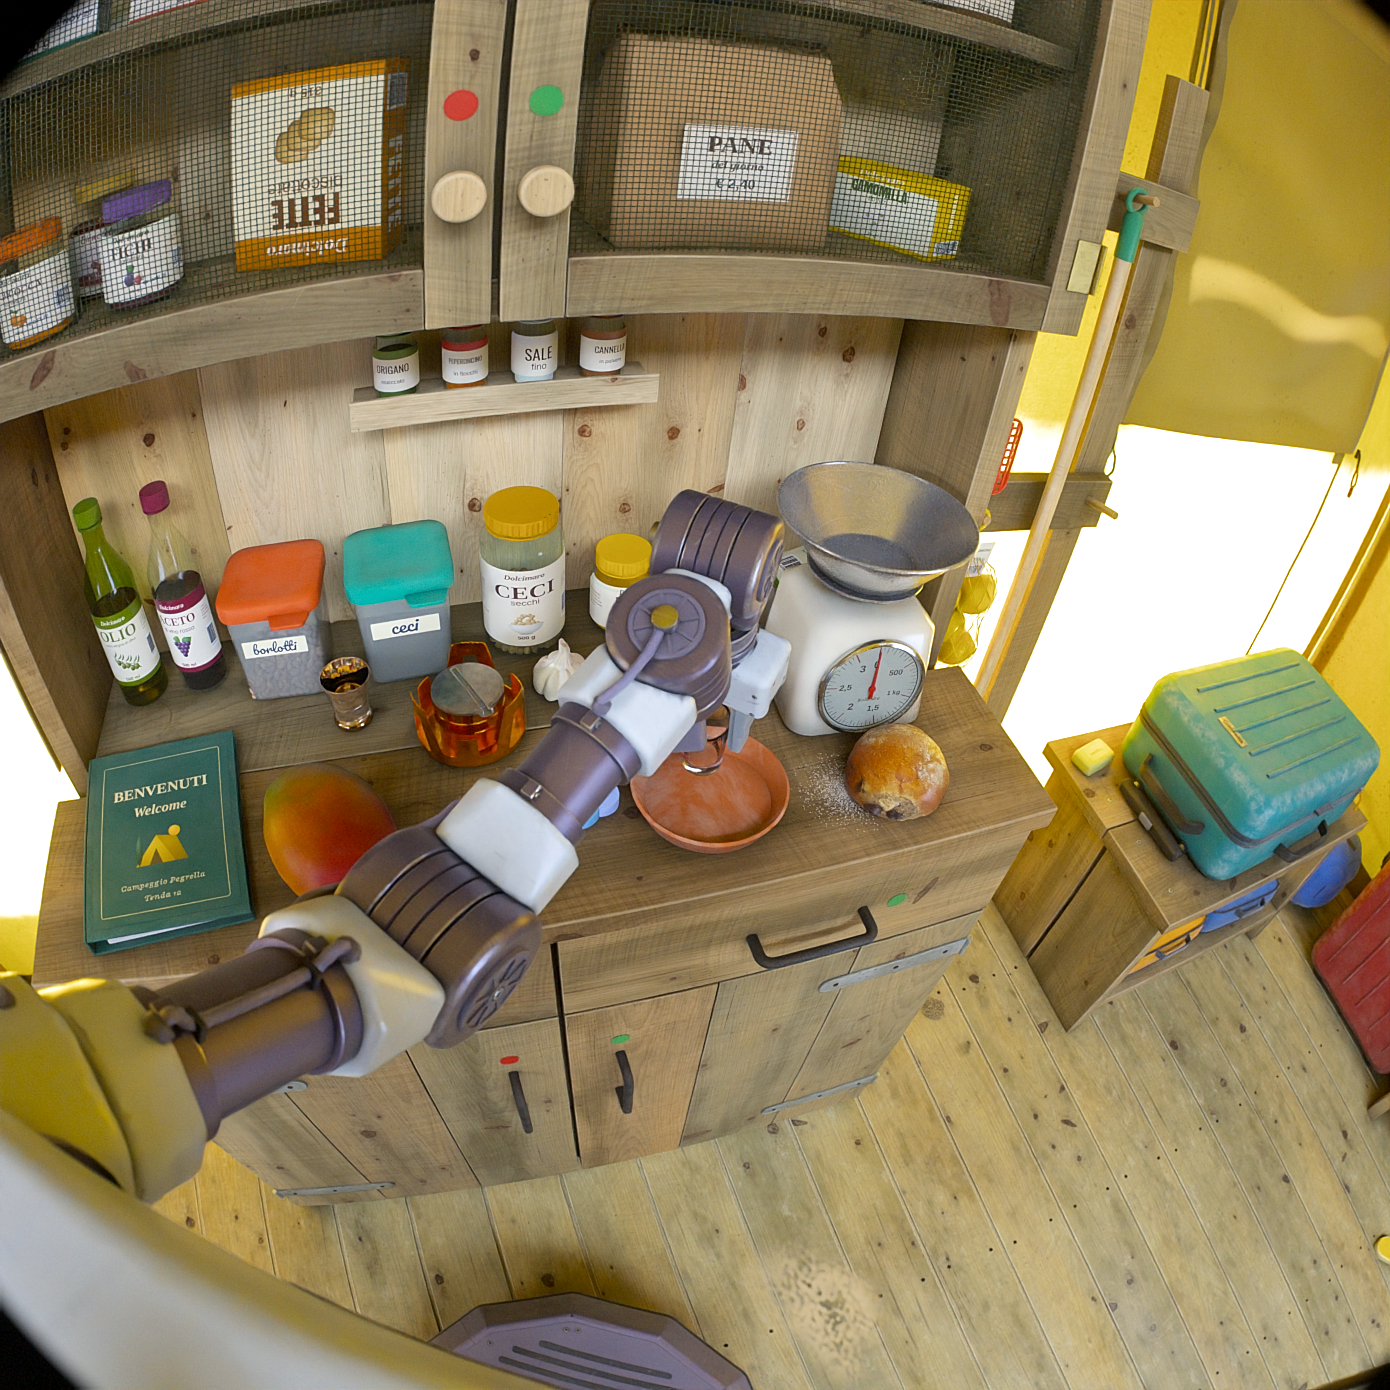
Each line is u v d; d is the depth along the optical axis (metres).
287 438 0.765
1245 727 1.299
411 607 0.788
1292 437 1.306
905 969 1.028
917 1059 1.536
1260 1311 1.081
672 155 0.570
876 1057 1.262
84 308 0.520
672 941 0.788
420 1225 1.188
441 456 0.845
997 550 1.304
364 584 0.782
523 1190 1.271
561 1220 1.240
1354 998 1.544
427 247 0.481
